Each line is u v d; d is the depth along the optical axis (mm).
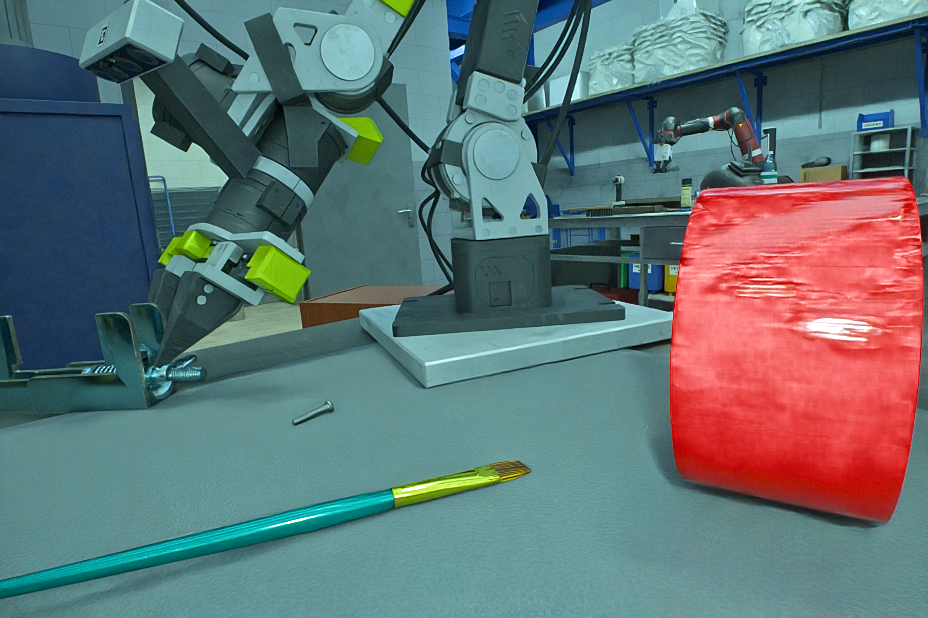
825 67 4119
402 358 358
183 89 303
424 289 1555
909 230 124
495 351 327
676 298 147
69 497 209
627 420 249
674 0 4770
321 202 3750
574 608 135
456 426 256
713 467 154
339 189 3801
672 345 146
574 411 264
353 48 341
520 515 178
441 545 165
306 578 153
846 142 4099
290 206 345
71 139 1974
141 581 156
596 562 152
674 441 155
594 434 236
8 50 1900
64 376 307
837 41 3580
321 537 173
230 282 313
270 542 172
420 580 150
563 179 6480
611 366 331
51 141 1935
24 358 1954
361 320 495
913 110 3731
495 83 374
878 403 120
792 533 157
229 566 161
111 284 2112
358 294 1547
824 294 127
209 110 318
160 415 298
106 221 2077
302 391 324
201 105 313
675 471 199
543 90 6155
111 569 147
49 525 189
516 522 174
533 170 390
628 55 4890
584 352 354
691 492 184
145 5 255
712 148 4960
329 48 337
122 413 305
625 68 4919
